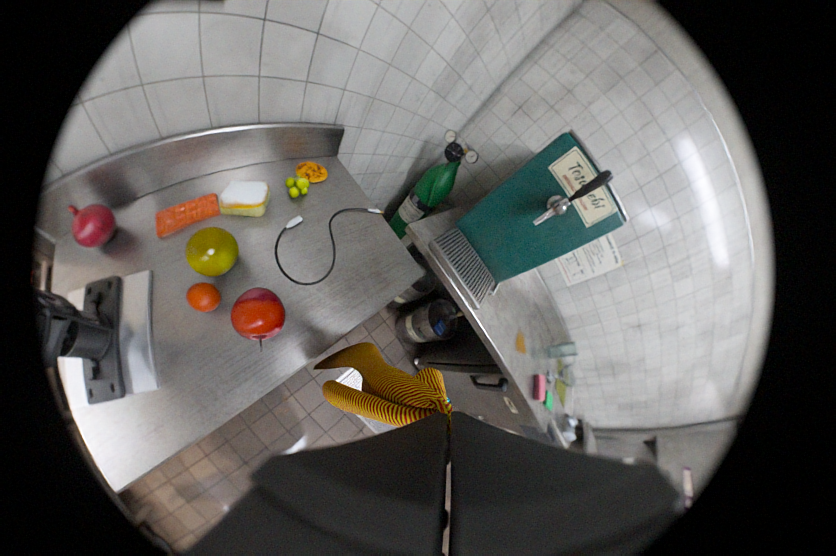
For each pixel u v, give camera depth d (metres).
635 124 0.217
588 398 0.727
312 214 0.329
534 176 0.350
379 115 0.406
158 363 0.096
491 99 0.528
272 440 0.519
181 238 0.166
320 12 0.103
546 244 0.405
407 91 0.364
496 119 0.568
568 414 0.585
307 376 0.764
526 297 0.757
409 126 0.515
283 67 0.162
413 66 0.290
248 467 0.386
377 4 0.120
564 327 0.748
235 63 0.106
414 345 1.191
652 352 0.382
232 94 0.146
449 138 0.537
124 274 0.089
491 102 0.537
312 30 0.127
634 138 0.244
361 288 0.323
